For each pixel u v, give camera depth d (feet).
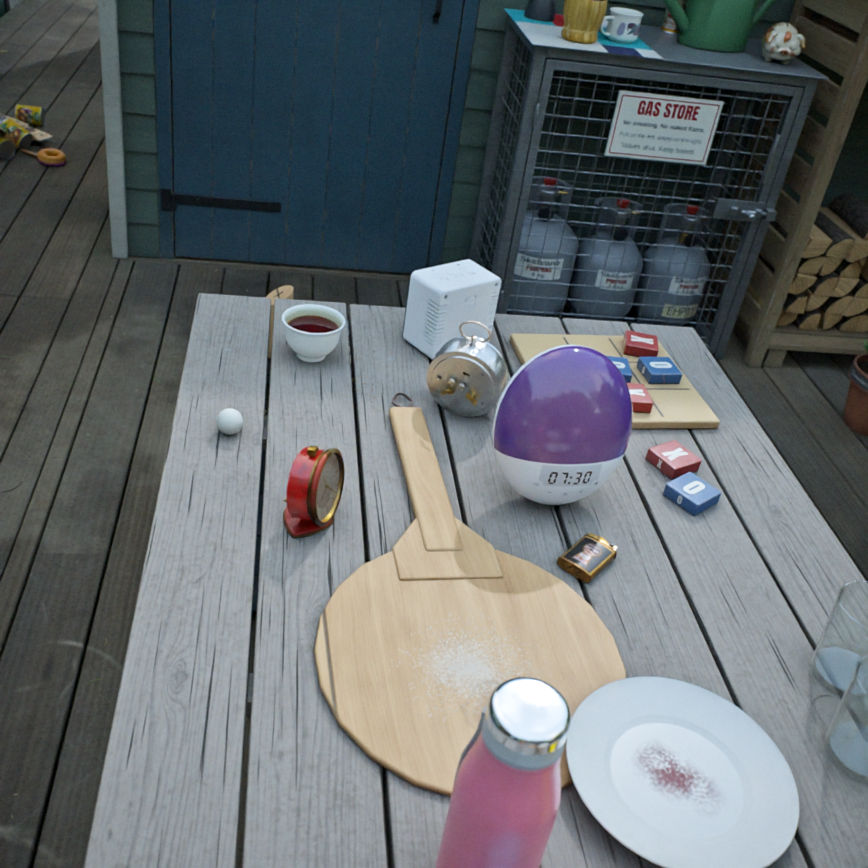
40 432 7.695
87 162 12.580
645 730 2.869
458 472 3.861
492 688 2.920
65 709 5.568
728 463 4.173
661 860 2.475
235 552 3.305
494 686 2.928
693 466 4.047
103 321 9.265
